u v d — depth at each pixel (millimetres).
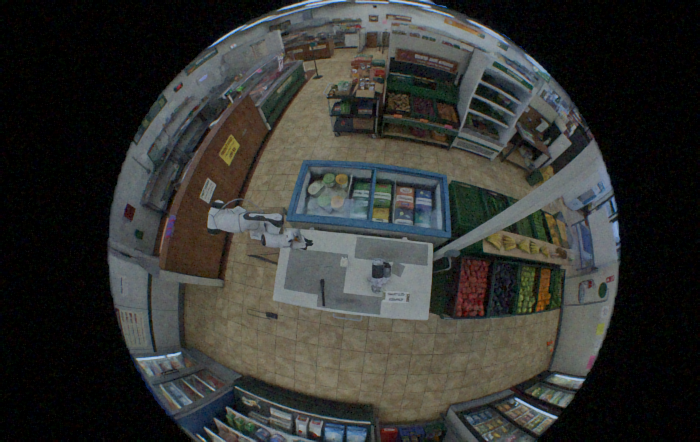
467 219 1568
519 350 1954
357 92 1834
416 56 1554
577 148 1413
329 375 1972
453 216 1619
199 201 1611
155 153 1612
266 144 2777
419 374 1968
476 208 1614
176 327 1802
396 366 2002
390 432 1557
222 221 798
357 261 1409
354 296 1351
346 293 1356
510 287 1439
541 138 1949
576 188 1958
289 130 2842
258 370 1947
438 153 2697
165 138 1753
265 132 2670
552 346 1878
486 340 2038
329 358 2027
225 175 2006
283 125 2889
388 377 1967
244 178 2483
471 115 2309
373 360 2024
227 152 1891
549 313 2055
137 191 1369
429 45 1266
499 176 2638
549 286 1435
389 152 2679
